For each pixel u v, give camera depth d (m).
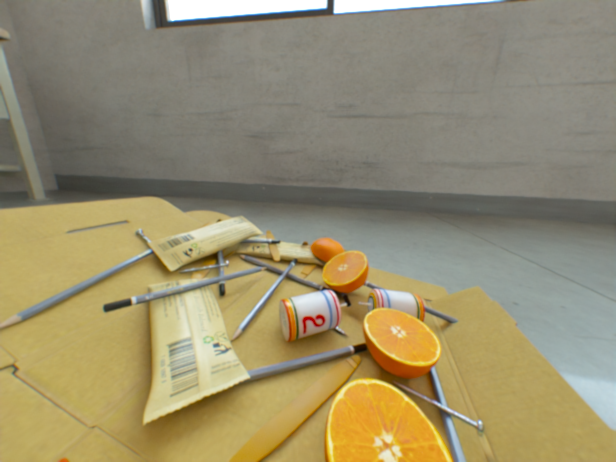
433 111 1.079
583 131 1.000
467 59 1.004
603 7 0.886
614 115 0.967
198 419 0.134
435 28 0.995
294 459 0.124
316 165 1.244
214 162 1.344
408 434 0.120
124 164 1.456
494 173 1.104
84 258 0.238
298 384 0.167
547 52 0.951
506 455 0.137
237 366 0.157
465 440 0.148
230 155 1.315
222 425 0.134
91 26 1.257
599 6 0.888
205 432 0.129
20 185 1.416
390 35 1.030
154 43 1.222
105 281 0.222
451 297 0.293
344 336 0.223
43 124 1.483
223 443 0.126
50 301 0.179
